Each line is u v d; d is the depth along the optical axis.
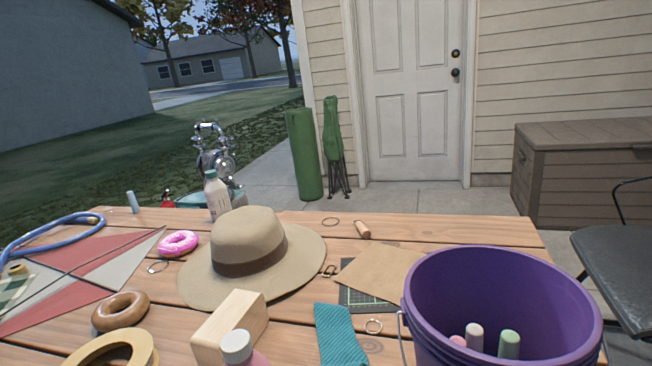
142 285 0.762
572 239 1.208
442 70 2.597
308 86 2.811
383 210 2.570
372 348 0.523
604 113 2.281
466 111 2.510
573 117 2.343
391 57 2.671
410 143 2.889
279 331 0.581
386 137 2.933
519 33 2.251
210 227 1.000
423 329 0.329
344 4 2.472
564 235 1.971
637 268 0.950
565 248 1.856
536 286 0.407
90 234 1.046
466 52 2.387
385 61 2.696
